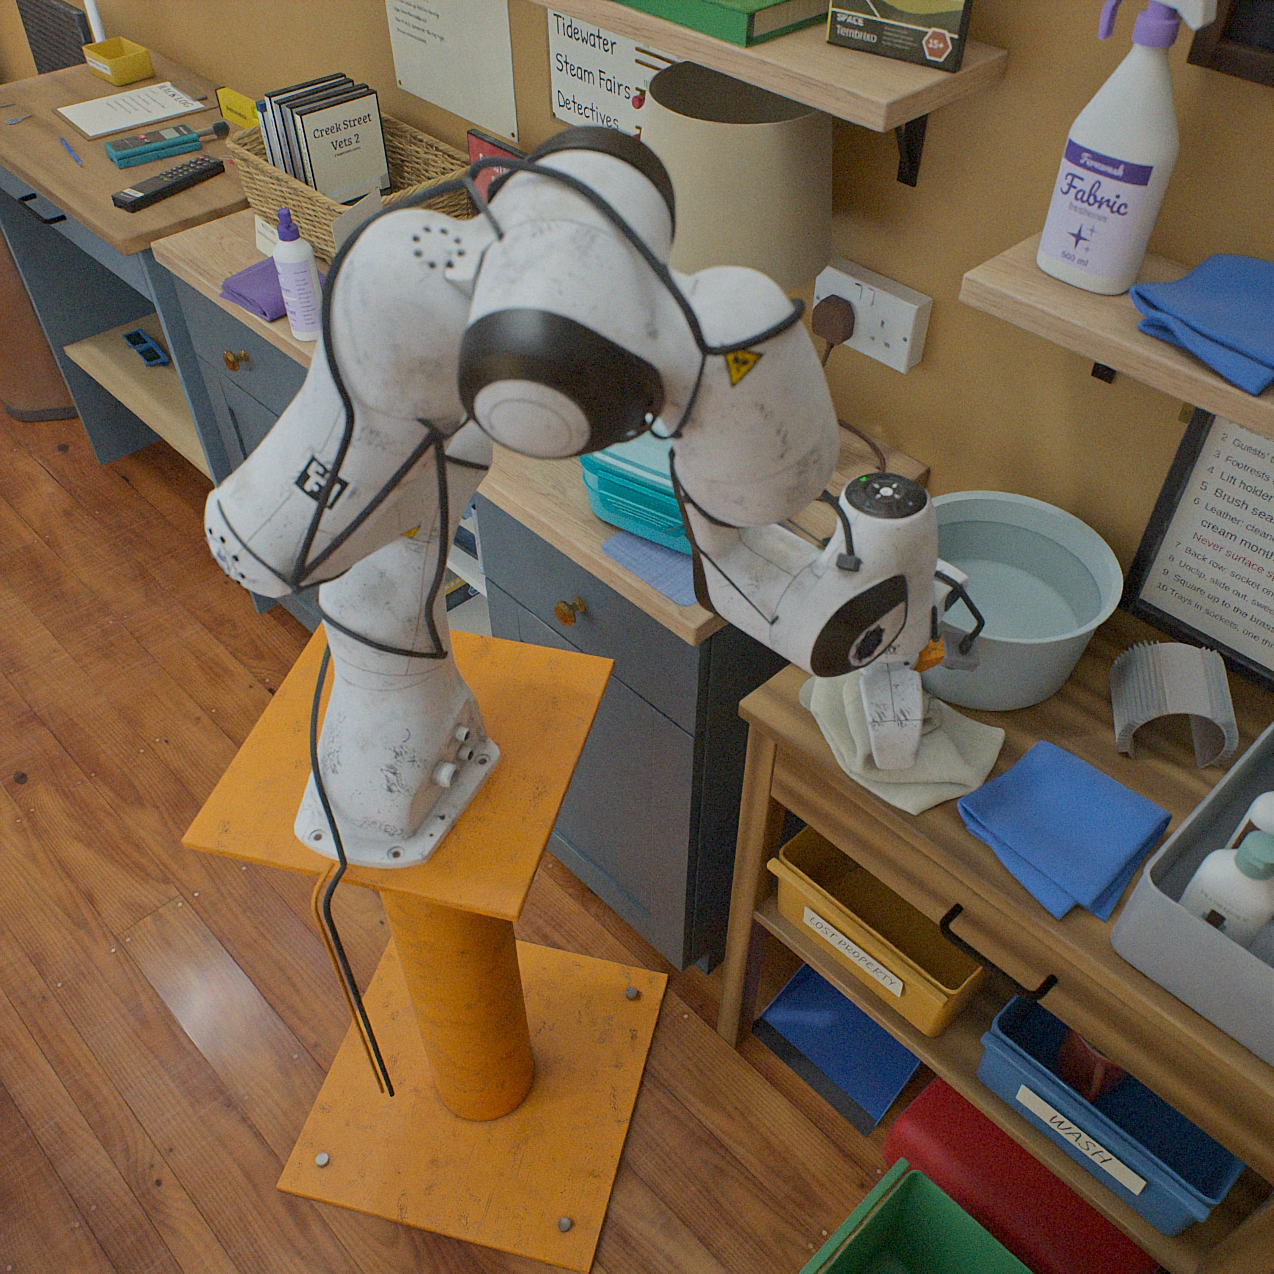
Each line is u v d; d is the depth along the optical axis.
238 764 1.184
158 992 1.876
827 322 1.375
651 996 1.863
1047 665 1.197
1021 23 1.086
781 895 1.484
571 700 1.247
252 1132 1.722
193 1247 1.612
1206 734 1.220
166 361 2.558
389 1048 1.800
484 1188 1.656
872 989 1.439
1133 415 1.208
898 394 1.427
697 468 0.766
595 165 0.687
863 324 1.366
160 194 1.935
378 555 1.018
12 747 2.226
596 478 1.306
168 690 2.330
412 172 1.881
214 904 1.990
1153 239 1.099
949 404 1.378
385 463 0.826
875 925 1.507
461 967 1.399
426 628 1.038
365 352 0.728
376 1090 1.754
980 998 1.441
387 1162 1.681
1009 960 1.158
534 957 1.909
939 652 1.119
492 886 1.085
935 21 1.044
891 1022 1.418
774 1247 1.616
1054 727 1.245
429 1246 1.614
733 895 1.542
